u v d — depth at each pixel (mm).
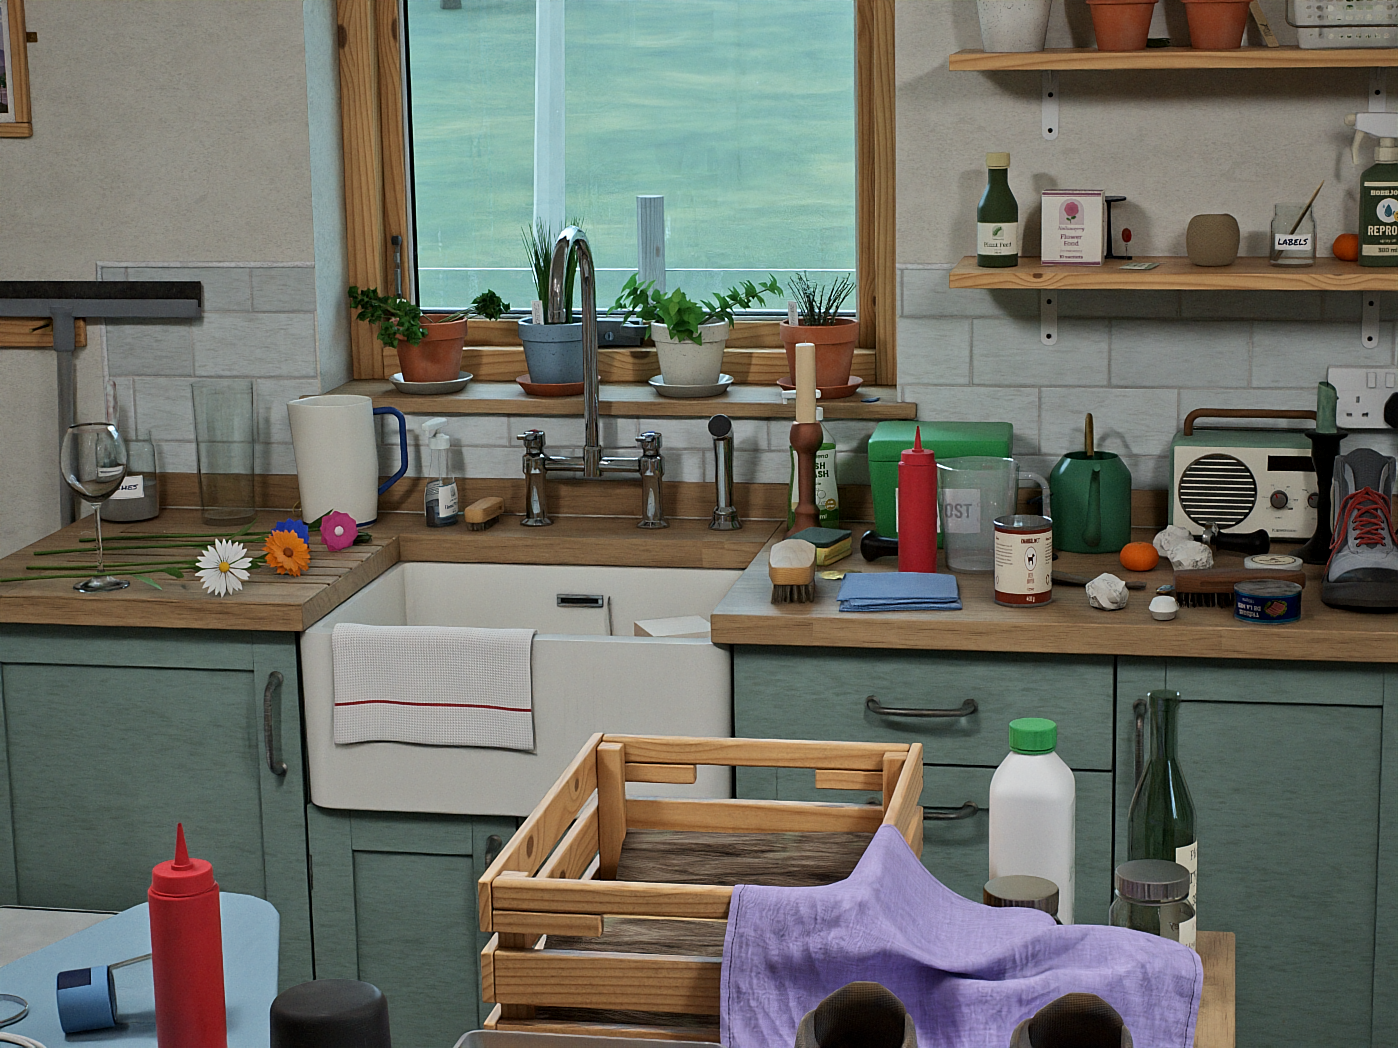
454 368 4245
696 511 4152
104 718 3793
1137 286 3760
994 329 4029
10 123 4231
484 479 4206
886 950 2023
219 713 3759
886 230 4190
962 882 3610
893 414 4063
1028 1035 1807
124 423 4316
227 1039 2179
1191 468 3891
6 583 3804
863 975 2042
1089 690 3517
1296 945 3543
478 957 3753
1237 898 3545
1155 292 3975
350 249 4355
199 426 4293
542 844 2252
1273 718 3488
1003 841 2325
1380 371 3905
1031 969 2049
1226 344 3971
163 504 4312
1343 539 3577
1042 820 2312
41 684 3801
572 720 3627
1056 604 3570
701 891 2059
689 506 4153
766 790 3626
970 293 4025
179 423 4298
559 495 4187
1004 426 3970
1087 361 4014
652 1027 2097
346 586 3842
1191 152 3925
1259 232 3930
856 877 2076
